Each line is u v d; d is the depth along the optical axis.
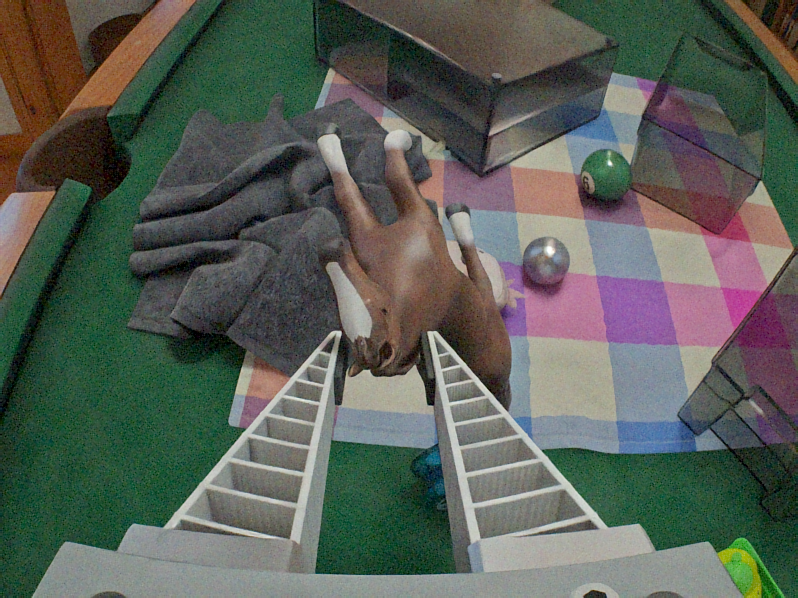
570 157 0.618
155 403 0.417
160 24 0.715
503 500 0.093
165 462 0.389
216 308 0.418
